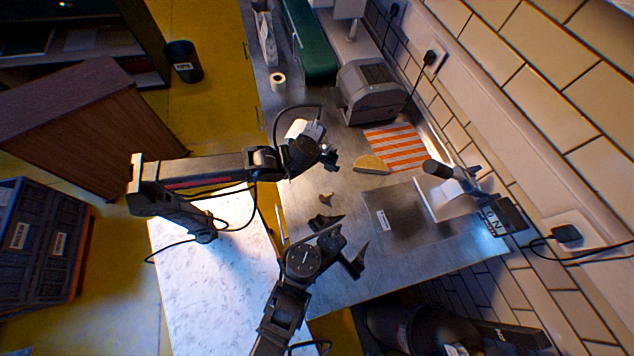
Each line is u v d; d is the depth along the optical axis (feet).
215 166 1.479
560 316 2.080
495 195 2.176
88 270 4.678
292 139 2.100
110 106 3.983
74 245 4.367
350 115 2.994
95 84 3.896
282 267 1.451
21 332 4.130
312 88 3.537
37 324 4.201
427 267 2.376
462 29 2.424
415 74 3.280
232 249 2.571
